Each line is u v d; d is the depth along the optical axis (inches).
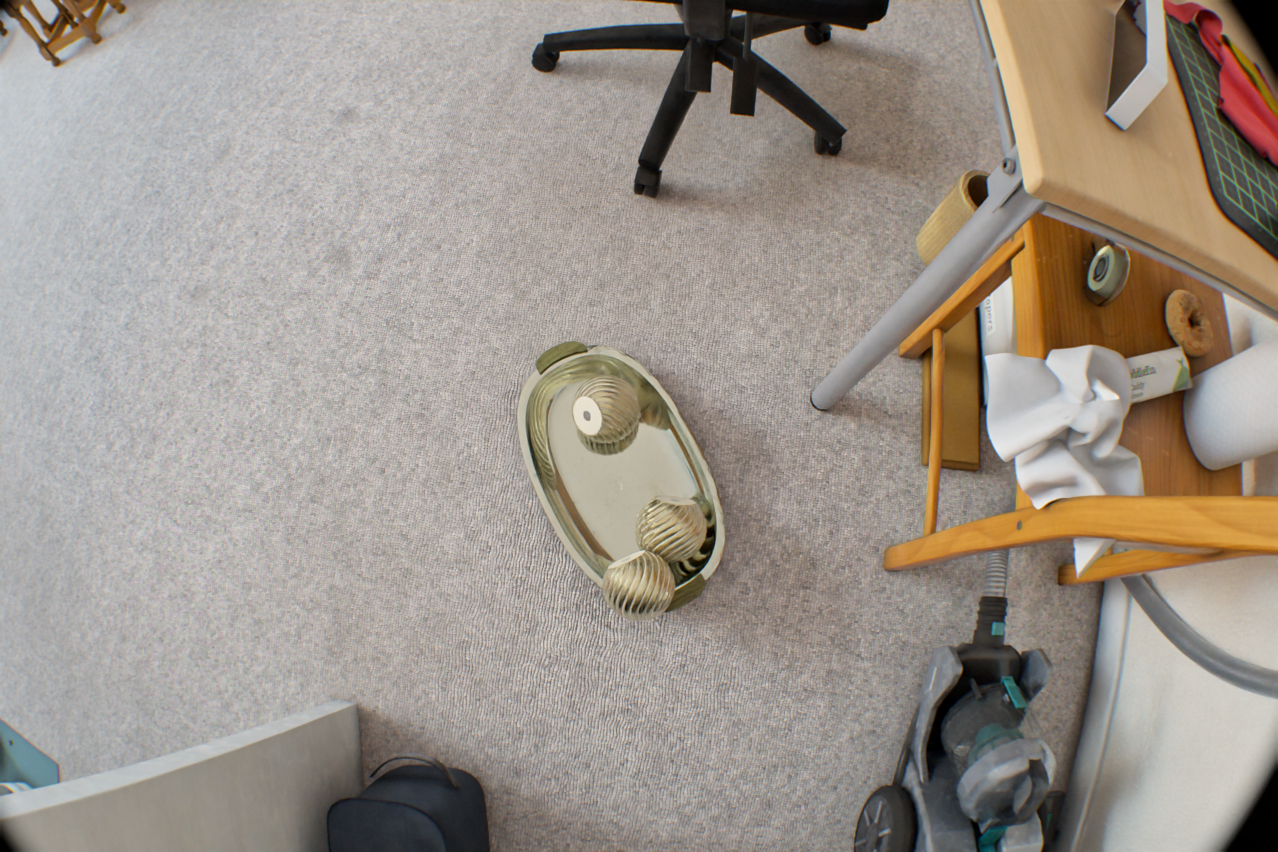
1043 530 22.36
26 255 45.58
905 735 37.01
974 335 42.07
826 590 39.30
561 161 46.04
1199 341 23.23
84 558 39.10
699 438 41.45
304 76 48.74
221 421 41.65
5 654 36.68
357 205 45.36
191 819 17.77
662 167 45.90
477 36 49.25
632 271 43.98
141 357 42.81
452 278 43.90
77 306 44.01
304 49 49.62
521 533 40.12
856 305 43.54
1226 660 23.08
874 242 44.69
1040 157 13.08
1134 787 28.43
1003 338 38.97
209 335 43.14
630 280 43.83
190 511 40.16
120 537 39.59
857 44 49.42
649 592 34.67
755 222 44.91
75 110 49.96
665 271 43.99
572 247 44.39
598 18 49.63
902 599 39.09
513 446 41.32
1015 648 38.11
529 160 46.13
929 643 38.39
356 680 37.88
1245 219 12.92
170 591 38.82
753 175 45.82
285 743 26.98
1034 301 24.96
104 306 43.92
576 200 45.24
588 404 38.41
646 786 36.55
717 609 39.09
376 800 25.59
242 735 24.77
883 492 40.66
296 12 51.05
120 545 39.45
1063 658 37.78
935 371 36.71
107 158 47.75
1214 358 24.29
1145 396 22.09
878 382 42.31
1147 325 24.59
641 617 35.24
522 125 46.83
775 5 29.10
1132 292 24.98
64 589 38.44
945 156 46.72
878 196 45.61
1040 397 23.59
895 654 38.29
